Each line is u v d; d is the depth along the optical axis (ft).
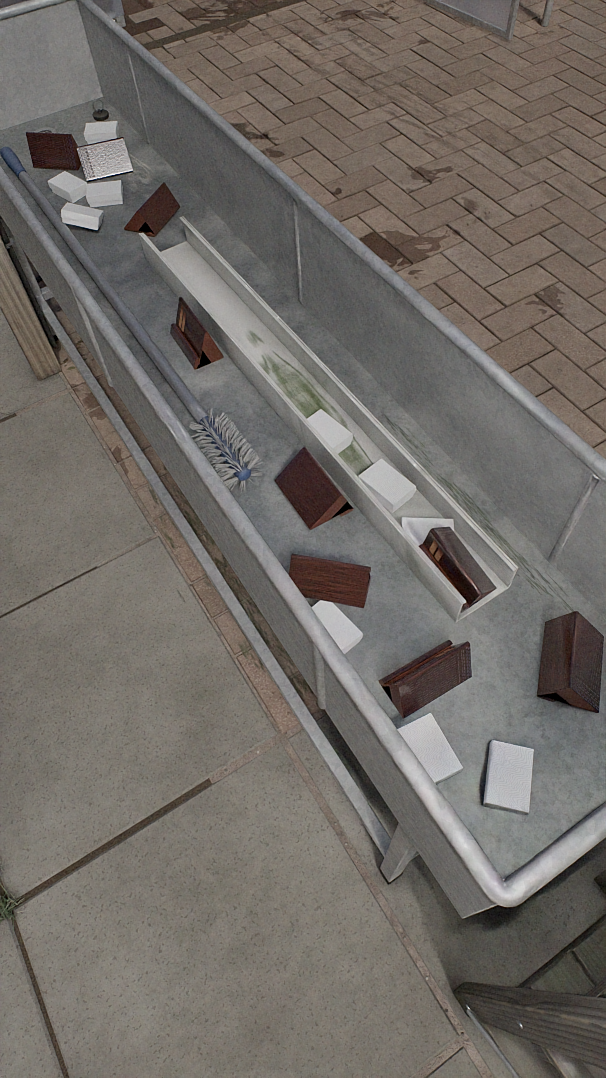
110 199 4.993
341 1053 3.775
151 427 3.473
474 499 3.528
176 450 3.121
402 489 3.455
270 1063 3.764
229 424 3.626
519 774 2.715
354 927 4.094
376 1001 3.895
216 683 4.935
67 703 4.901
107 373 3.936
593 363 6.473
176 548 5.560
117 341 3.142
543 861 1.941
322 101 9.235
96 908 4.202
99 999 3.952
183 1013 3.901
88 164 5.167
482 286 7.122
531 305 6.929
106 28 5.057
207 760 4.649
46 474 6.018
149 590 5.358
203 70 9.820
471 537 3.308
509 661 3.057
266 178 3.975
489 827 2.698
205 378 4.061
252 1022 3.866
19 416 6.397
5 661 5.091
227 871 4.284
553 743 2.860
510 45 9.859
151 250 4.459
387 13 10.559
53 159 5.264
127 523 5.706
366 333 3.821
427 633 3.144
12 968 4.051
